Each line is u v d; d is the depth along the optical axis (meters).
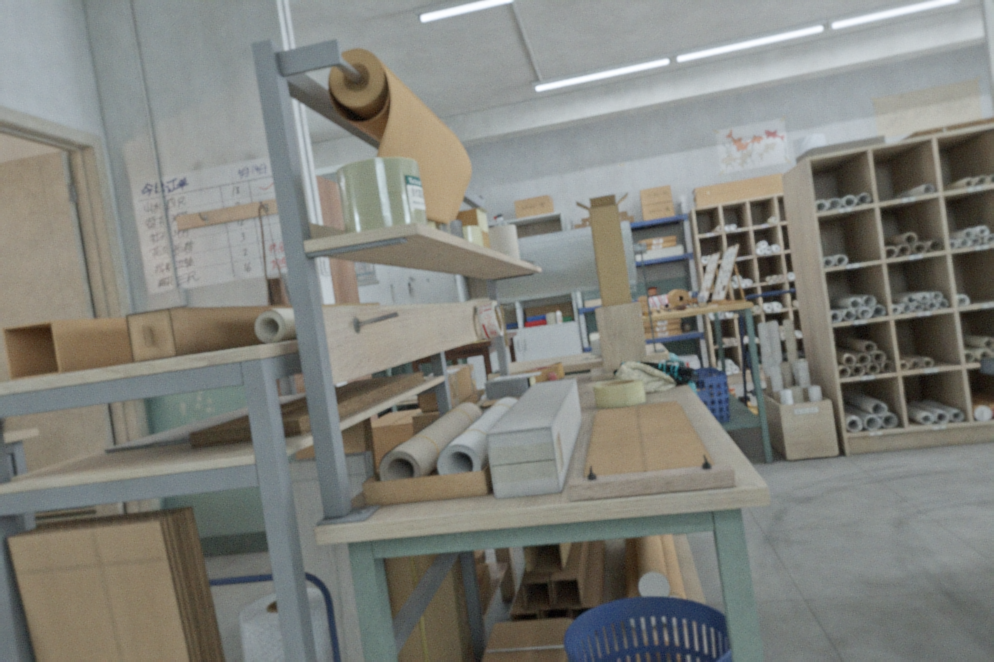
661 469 0.922
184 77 3.356
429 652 1.695
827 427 3.588
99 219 3.347
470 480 0.946
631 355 2.094
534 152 7.357
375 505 0.965
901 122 6.729
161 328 0.945
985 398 3.687
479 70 5.523
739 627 0.853
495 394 1.808
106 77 3.428
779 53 6.089
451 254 1.235
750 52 6.088
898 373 3.515
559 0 4.478
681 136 7.087
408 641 1.707
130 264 3.455
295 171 0.927
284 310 1.069
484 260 1.478
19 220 3.380
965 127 3.481
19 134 3.013
